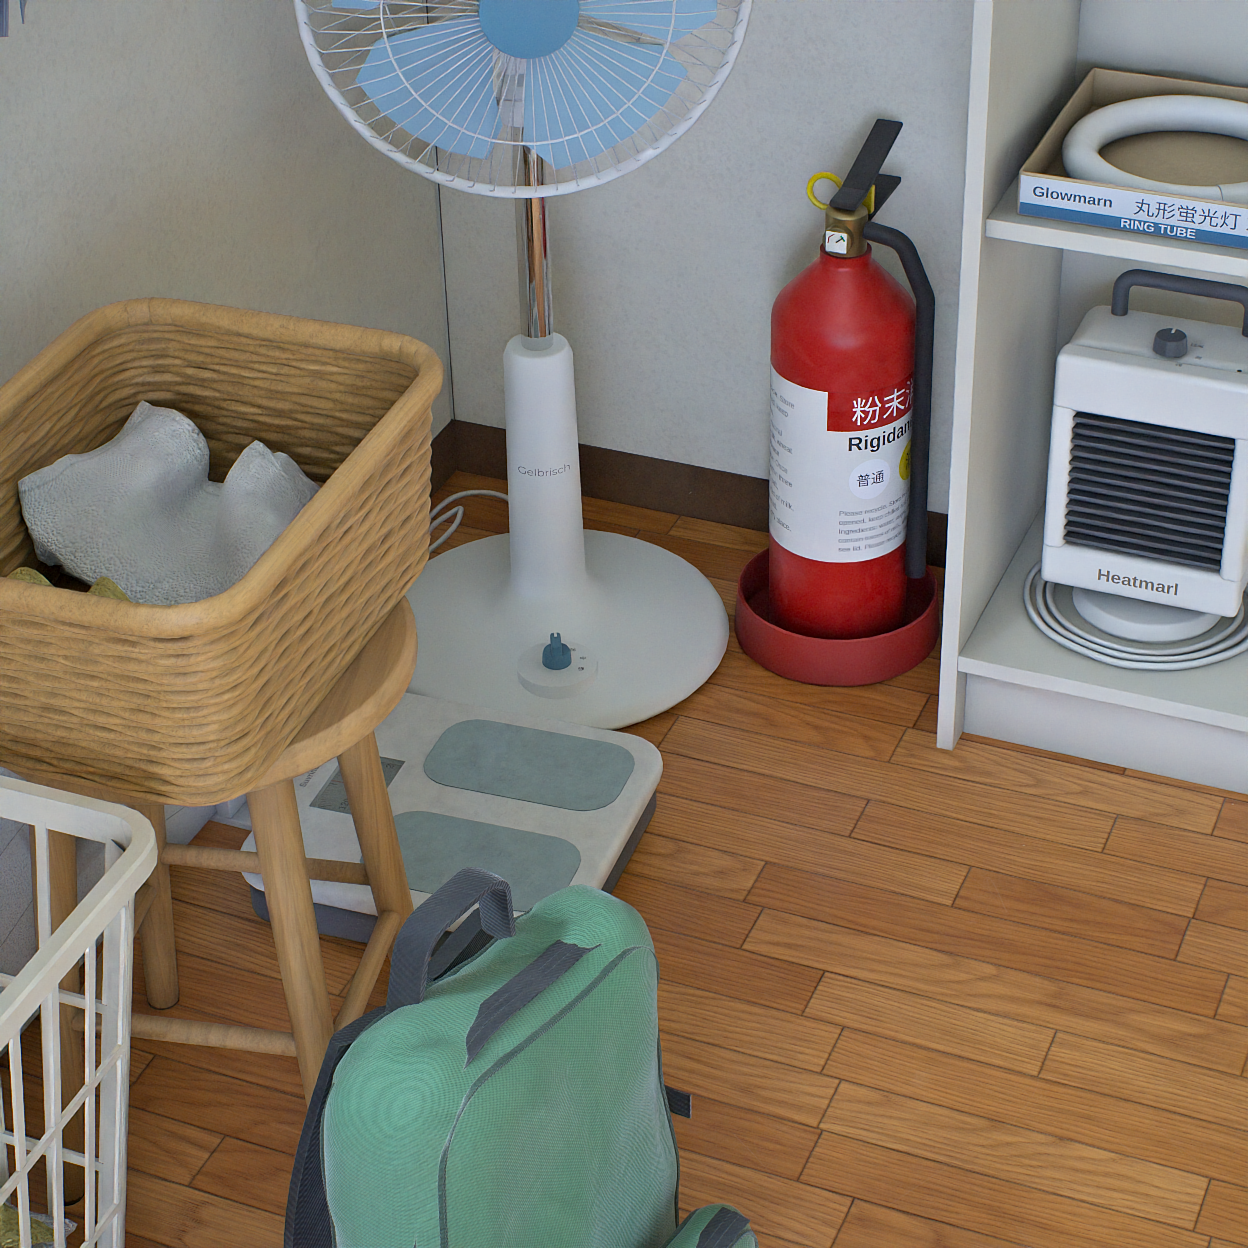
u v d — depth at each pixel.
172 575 1.725
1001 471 2.271
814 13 2.305
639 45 2.078
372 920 2.092
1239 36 2.160
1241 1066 1.979
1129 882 2.160
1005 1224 1.854
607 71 2.080
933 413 2.472
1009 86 2.030
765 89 2.363
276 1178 1.907
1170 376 2.134
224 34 2.137
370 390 1.783
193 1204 1.887
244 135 2.199
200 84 2.119
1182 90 2.174
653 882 2.174
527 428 2.309
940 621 2.481
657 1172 1.623
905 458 2.330
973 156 2.007
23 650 1.548
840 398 2.263
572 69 2.070
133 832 1.500
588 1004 1.518
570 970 1.518
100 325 1.791
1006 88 2.023
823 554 2.353
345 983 2.080
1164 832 2.213
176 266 2.141
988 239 2.065
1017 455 2.318
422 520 1.773
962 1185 1.886
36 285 1.962
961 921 2.125
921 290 2.238
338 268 2.402
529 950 1.530
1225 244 1.993
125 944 1.518
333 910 2.101
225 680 1.530
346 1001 1.860
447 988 1.487
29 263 1.948
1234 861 2.179
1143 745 2.267
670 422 2.594
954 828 2.224
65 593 1.504
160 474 1.765
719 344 2.524
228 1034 1.790
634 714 2.338
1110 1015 2.029
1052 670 2.237
